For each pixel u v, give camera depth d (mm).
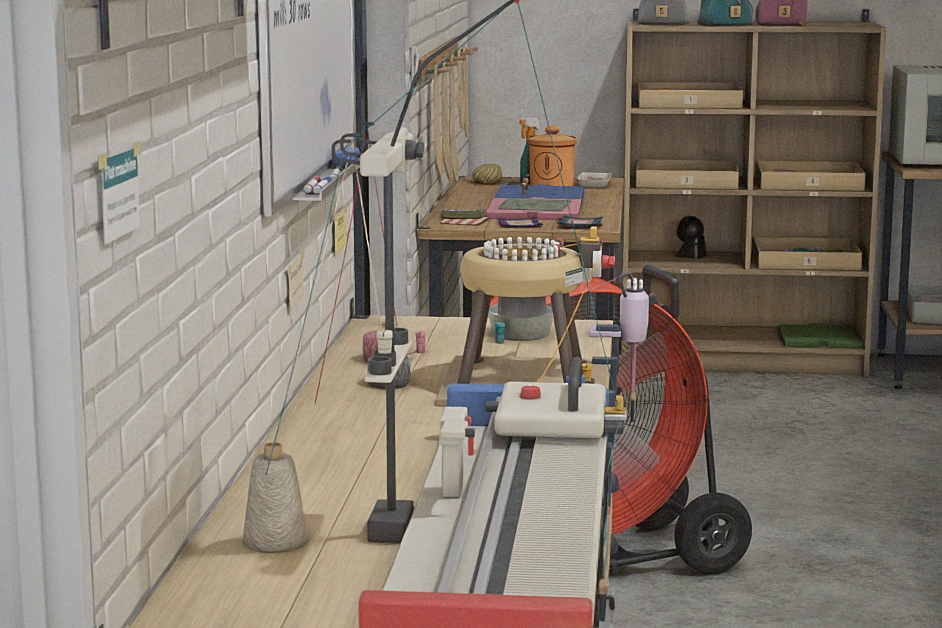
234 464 2884
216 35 2704
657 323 4548
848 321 6706
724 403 6044
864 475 5264
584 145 6668
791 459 5420
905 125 6083
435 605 2105
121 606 2262
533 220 5294
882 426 5769
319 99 3505
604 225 5229
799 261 6343
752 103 6219
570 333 3516
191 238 2580
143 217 2332
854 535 4754
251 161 2978
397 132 2429
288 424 3183
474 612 2101
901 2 6437
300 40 3298
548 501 2528
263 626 2276
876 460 5409
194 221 2599
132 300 2284
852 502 5021
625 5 6538
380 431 3139
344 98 3800
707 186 6315
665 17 6268
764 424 5794
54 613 2121
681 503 4795
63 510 2090
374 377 2457
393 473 2600
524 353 3698
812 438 5638
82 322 2080
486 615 2100
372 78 4963
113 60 2179
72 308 2044
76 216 2048
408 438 3096
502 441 2845
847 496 5073
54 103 1982
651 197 6676
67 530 2095
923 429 5734
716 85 6526
